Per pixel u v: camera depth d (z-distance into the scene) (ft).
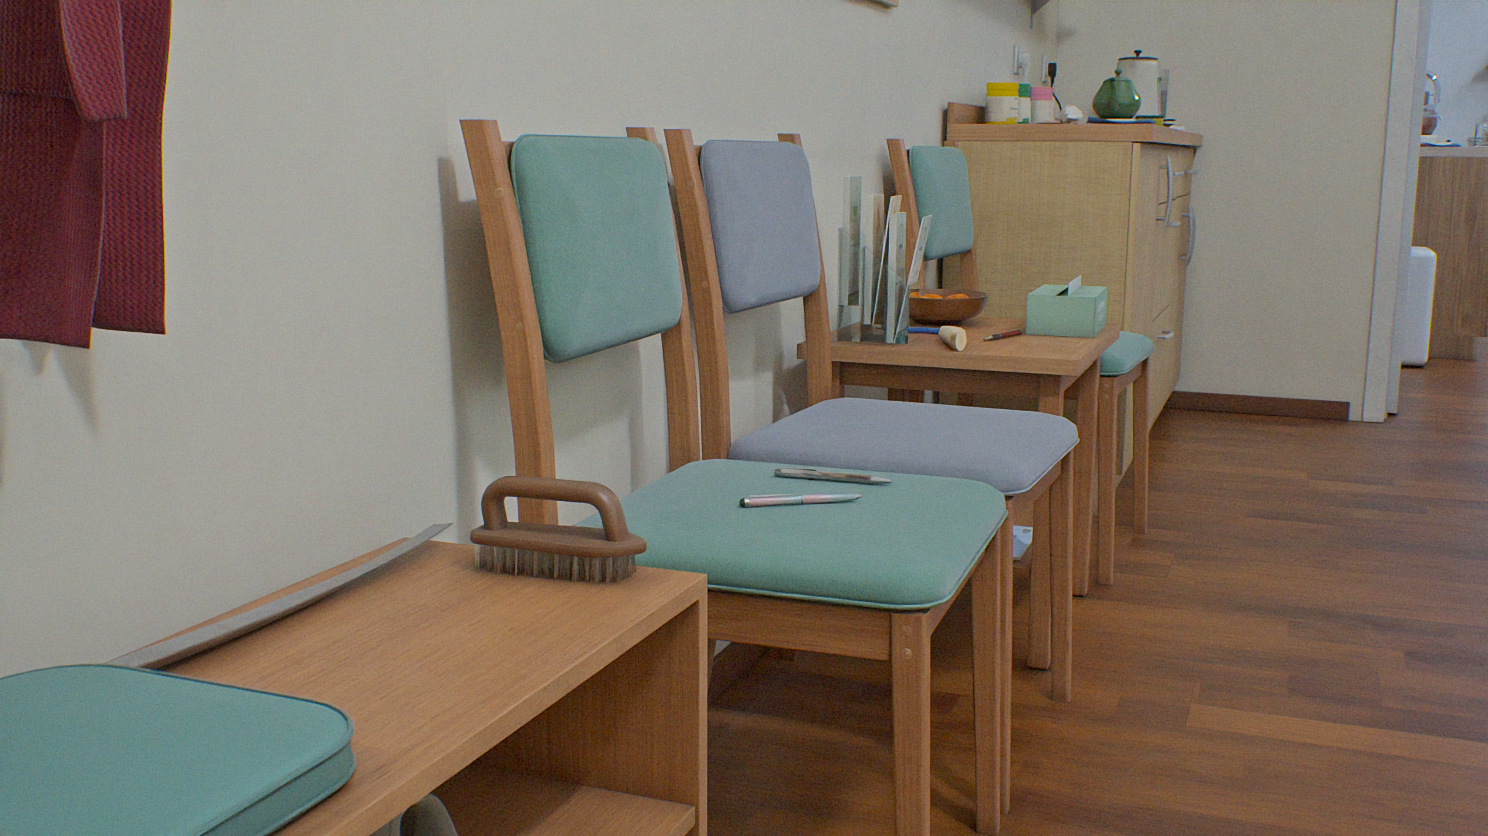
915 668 4.357
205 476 3.764
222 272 3.768
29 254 2.949
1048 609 7.573
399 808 2.772
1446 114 24.802
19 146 2.911
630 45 5.904
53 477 3.296
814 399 7.448
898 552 4.475
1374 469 12.645
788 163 6.898
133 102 3.156
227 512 3.852
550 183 4.719
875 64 9.180
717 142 6.259
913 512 4.952
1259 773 6.385
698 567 4.540
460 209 4.809
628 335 5.266
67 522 3.344
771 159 6.715
